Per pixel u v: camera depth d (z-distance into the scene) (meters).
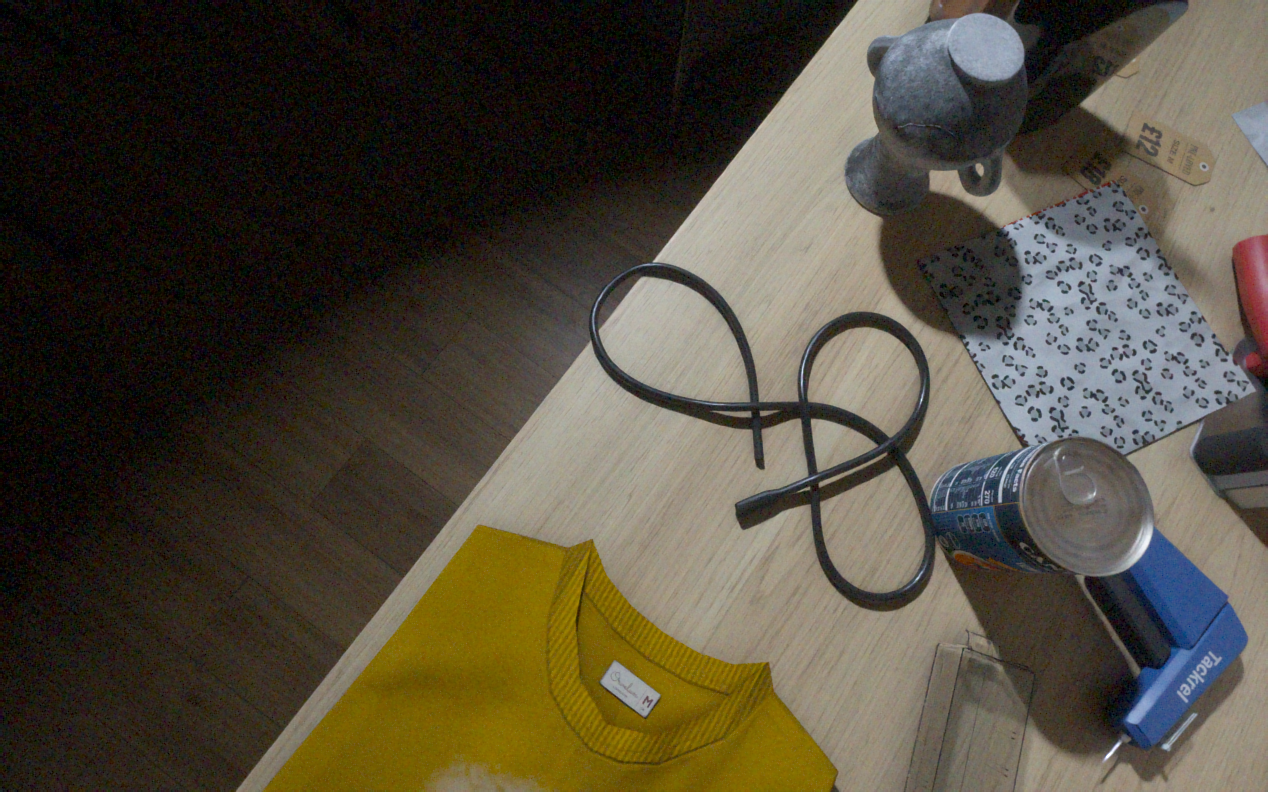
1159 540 0.471
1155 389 0.527
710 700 0.429
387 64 1.565
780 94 1.640
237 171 1.468
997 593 0.480
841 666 0.458
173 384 1.345
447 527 0.458
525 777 0.400
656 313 0.509
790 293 0.523
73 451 1.298
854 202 0.548
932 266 0.537
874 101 0.456
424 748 0.402
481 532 0.443
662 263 0.511
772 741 0.427
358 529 1.309
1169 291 0.551
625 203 1.531
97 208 1.420
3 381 1.318
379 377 1.385
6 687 1.192
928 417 0.508
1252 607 0.494
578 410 0.486
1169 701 0.445
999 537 0.408
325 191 1.475
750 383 0.495
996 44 0.412
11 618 1.219
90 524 1.269
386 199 1.482
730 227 0.532
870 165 0.525
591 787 0.396
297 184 1.473
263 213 1.450
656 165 1.562
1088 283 0.546
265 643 1.245
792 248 0.533
